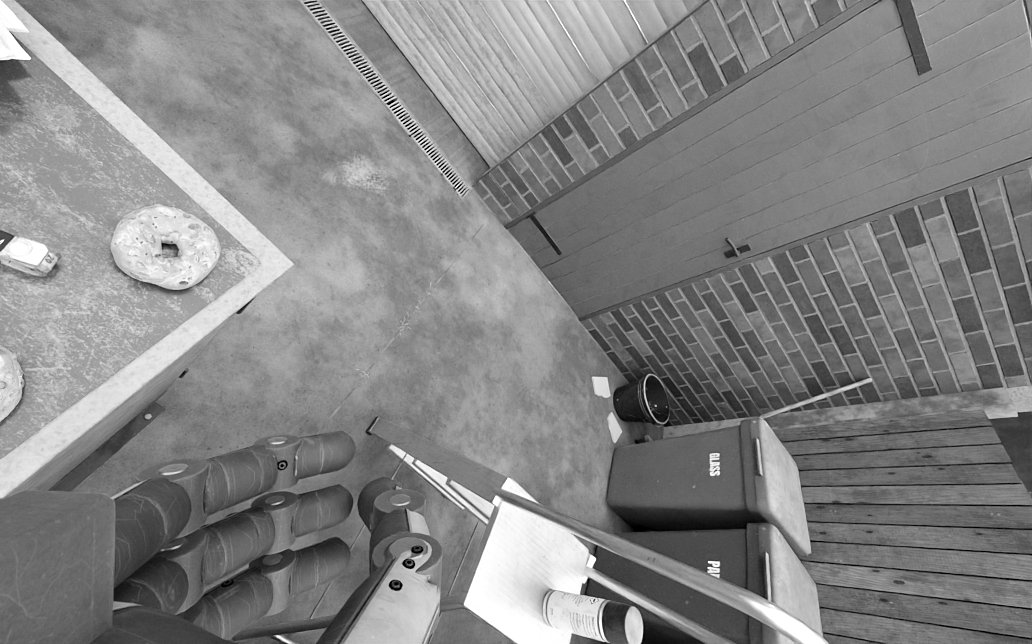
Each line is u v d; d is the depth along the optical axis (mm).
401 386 1666
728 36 1539
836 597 1848
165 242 442
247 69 1619
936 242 1713
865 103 1517
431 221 2073
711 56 1596
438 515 1606
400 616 100
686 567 516
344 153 1824
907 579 1747
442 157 2288
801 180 1753
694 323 2426
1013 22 1269
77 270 393
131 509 101
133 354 403
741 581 1589
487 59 2154
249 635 1025
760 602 448
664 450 2278
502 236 2450
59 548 51
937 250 1730
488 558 785
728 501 1856
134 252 404
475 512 1262
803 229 1875
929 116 1476
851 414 2348
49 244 385
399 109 2177
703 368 2626
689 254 2160
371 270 1736
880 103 1504
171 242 445
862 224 1774
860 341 2115
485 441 1883
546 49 2013
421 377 1747
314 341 1476
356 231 1743
